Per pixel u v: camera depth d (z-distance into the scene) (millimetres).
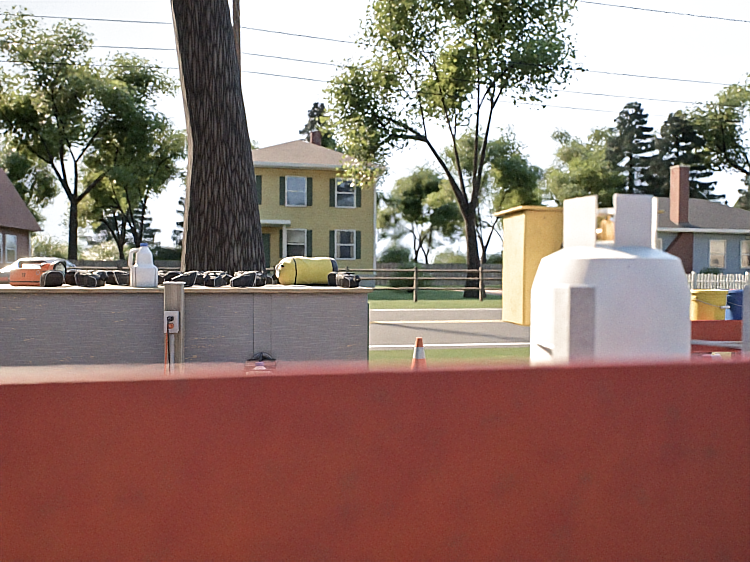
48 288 2836
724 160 47932
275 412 388
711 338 3850
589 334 1026
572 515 433
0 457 356
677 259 1202
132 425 371
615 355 1145
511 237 1664
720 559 459
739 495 461
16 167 48784
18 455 358
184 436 377
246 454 385
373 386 401
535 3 18993
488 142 44099
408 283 25514
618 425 439
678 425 449
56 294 2843
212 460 381
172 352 2776
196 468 379
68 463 364
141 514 373
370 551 403
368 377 400
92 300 2875
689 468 452
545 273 1285
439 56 23392
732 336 3882
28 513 360
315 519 395
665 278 1153
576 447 432
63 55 36706
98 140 38474
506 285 1700
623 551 442
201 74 5353
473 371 415
